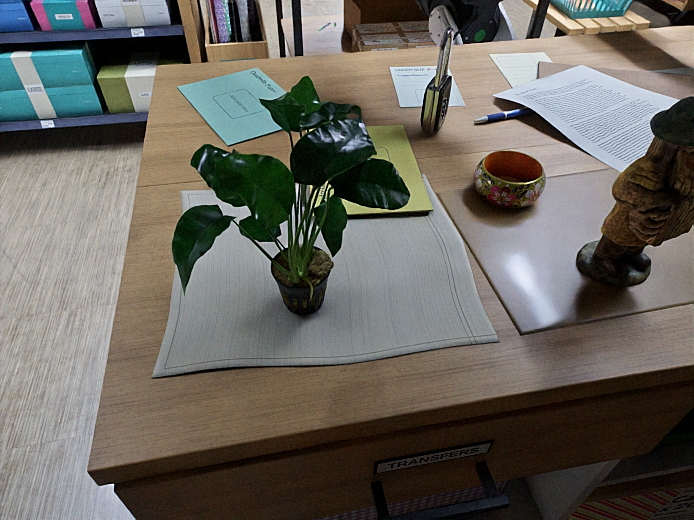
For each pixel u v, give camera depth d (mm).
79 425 1347
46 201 2028
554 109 725
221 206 583
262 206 335
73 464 1274
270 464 405
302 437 393
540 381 421
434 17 1255
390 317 467
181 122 720
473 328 459
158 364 428
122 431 387
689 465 729
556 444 492
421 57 887
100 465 368
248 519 475
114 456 373
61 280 1721
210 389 413
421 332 455
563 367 431
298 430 388
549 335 455
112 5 1970
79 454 1292
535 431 461
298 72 841
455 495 757
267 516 479
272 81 809
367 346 443
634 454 555
